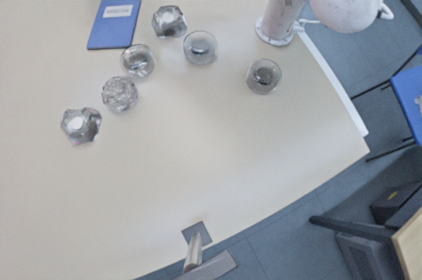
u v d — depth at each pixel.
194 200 0.565
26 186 0.558
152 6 0.698
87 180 0.569
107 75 0.637
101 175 0.573
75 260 0.519
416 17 1.646
